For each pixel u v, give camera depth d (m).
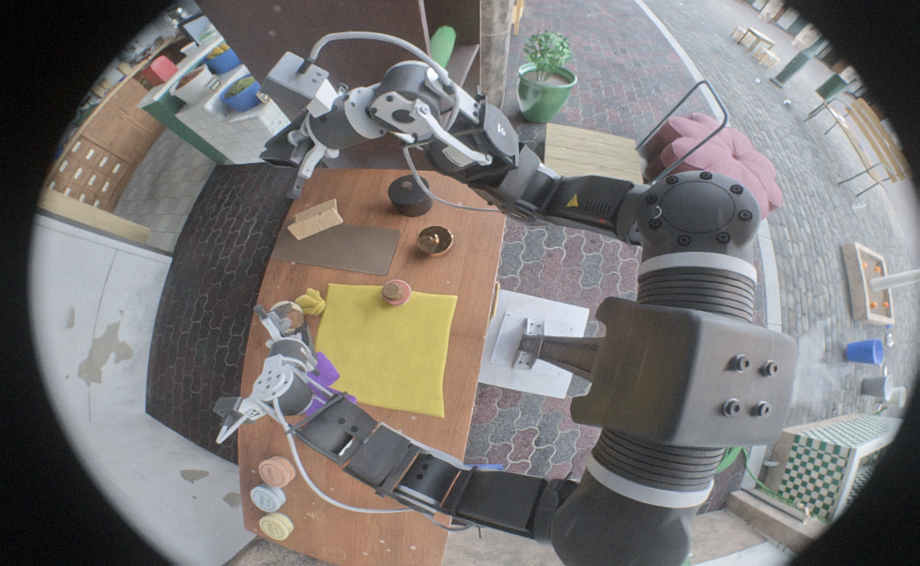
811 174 1.708
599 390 0.202
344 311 0.559
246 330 1.323
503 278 1.401
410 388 0.521
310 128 0.191
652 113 1.761
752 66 2.313
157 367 1.236
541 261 1.424
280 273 0.582
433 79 0.159
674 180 0.191
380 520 0.439
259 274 1.407
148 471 0.667
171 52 1.410
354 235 0.601
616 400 0.171
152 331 1.299
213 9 0.173
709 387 0.112
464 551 0.852
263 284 0.575
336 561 0.394
